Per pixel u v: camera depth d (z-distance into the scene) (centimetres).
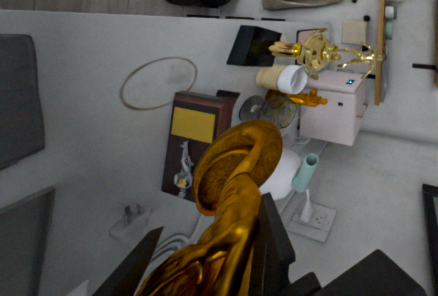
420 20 80.6
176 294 6.6
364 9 86.5
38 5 57.0
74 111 20.2
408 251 39.0
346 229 42.6
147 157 26.2
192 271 7.1
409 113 78.8
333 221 44.2
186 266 6.8
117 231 22.6
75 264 20.7
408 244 40.2
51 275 19.3
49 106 18.8
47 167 18.8
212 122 26.3
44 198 18.5
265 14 98.3
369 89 83.3
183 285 6.8
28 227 17.8
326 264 36.2
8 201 17.0
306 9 93.2
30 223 17.9
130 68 24.3
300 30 63.1
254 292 6.3
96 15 21.4
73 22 19.9
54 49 18.9
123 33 23.5
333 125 60.1
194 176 14.6
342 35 81.3
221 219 9.4
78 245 20.8
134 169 25.0
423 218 45.9
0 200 16.6
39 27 18.1
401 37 81.8
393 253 38.5
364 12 86.4
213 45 34.7
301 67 48.5
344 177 56.9
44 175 18.7
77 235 20.7
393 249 39.2
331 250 38.5
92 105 21.4
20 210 17.4
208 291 6.9
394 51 82.1
